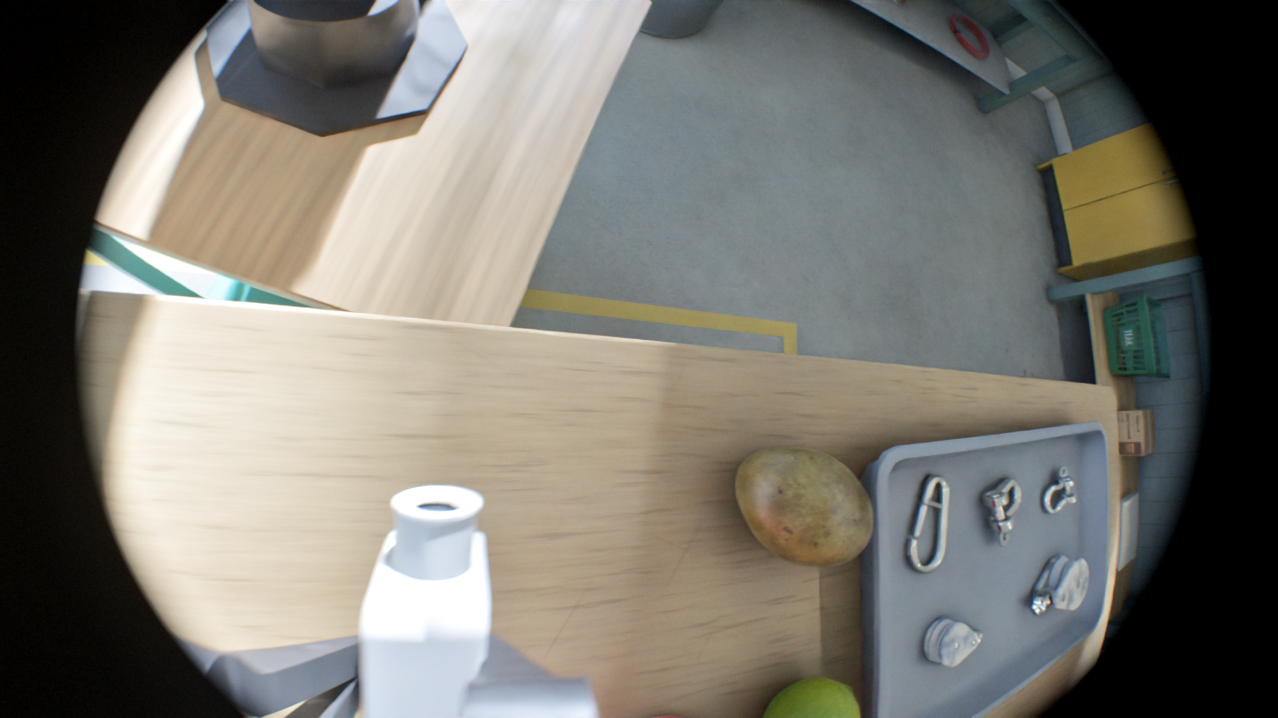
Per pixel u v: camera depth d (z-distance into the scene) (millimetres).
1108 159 2056
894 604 357
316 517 218
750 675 301
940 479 386
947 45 1882
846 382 371
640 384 299
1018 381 480
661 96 1407
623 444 288
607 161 1298
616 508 281
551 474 268
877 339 1635
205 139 309
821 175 1641
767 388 339
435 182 379
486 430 257
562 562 263
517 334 272
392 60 352
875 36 1953
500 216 397
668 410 304
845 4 1905
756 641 306
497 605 246
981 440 381
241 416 211
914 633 363
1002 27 2081
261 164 325
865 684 327
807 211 1584
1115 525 561
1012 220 2189
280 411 218
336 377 231
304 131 341
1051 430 435
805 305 1518
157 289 577
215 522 199
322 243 338
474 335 262
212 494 200
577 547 268
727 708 291
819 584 334
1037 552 454
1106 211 2081
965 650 362
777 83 1627
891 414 388
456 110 393
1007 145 2312
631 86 1368
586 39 457
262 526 207
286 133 335
